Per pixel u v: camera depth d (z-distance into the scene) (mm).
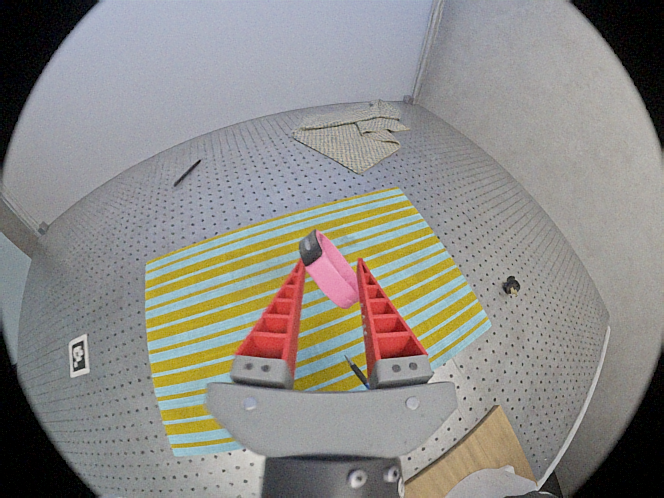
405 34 567
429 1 432
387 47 607
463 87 668
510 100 518
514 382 262
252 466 189
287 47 494
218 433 208
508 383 262
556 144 435
